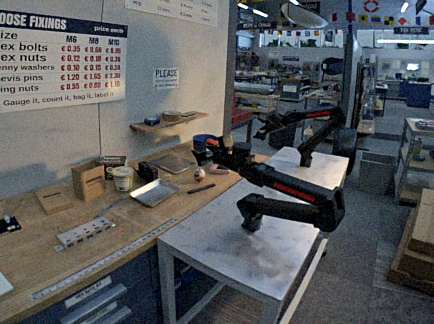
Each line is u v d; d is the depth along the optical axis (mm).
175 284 936
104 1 1073
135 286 579
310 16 7374
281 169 1172
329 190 568
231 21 1989
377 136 4031
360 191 2167
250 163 729
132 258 564
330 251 1347
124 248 573
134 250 572
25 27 799
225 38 1932
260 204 667
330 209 513
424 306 760
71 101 969
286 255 561
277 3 13387
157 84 1380
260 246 606
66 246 525
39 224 615
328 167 1177
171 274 639
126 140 1218
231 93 2057
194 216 760
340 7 11469
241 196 908
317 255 1145
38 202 735
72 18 951
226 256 563
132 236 633
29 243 521
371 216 1715
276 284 454
